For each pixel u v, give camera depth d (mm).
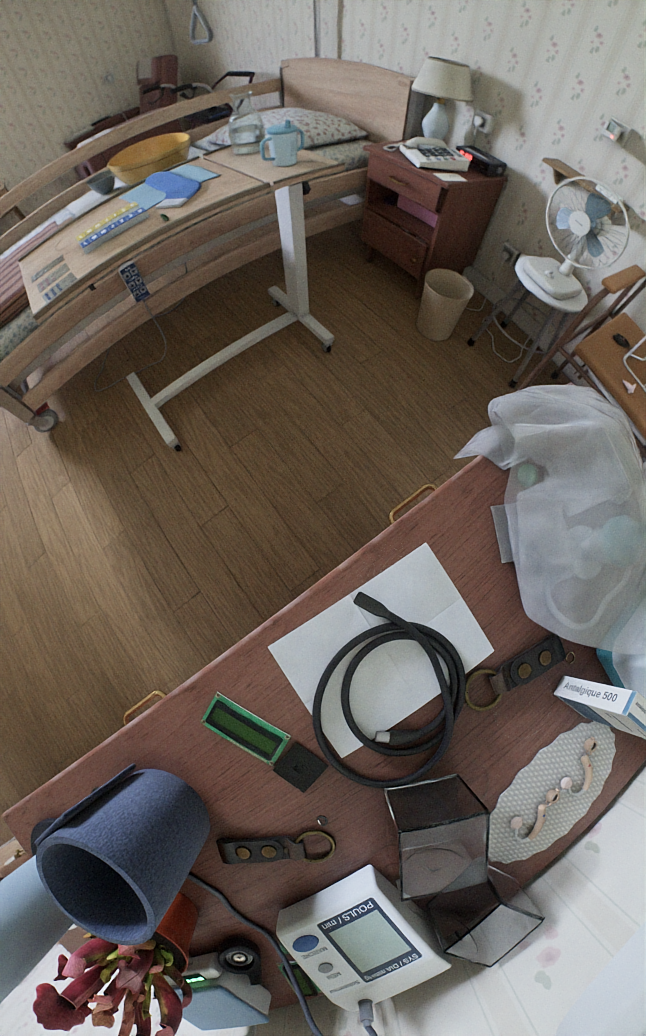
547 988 125
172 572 1150
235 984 207
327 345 1239
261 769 292
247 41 670
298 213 773
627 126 298
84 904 156
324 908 234
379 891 231
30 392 962
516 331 1336
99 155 1144
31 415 1037
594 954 129
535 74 340
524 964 166
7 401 904
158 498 1197
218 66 923
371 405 1253
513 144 649
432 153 732
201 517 1183
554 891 230
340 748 295
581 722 294
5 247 882
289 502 1189
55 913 167
